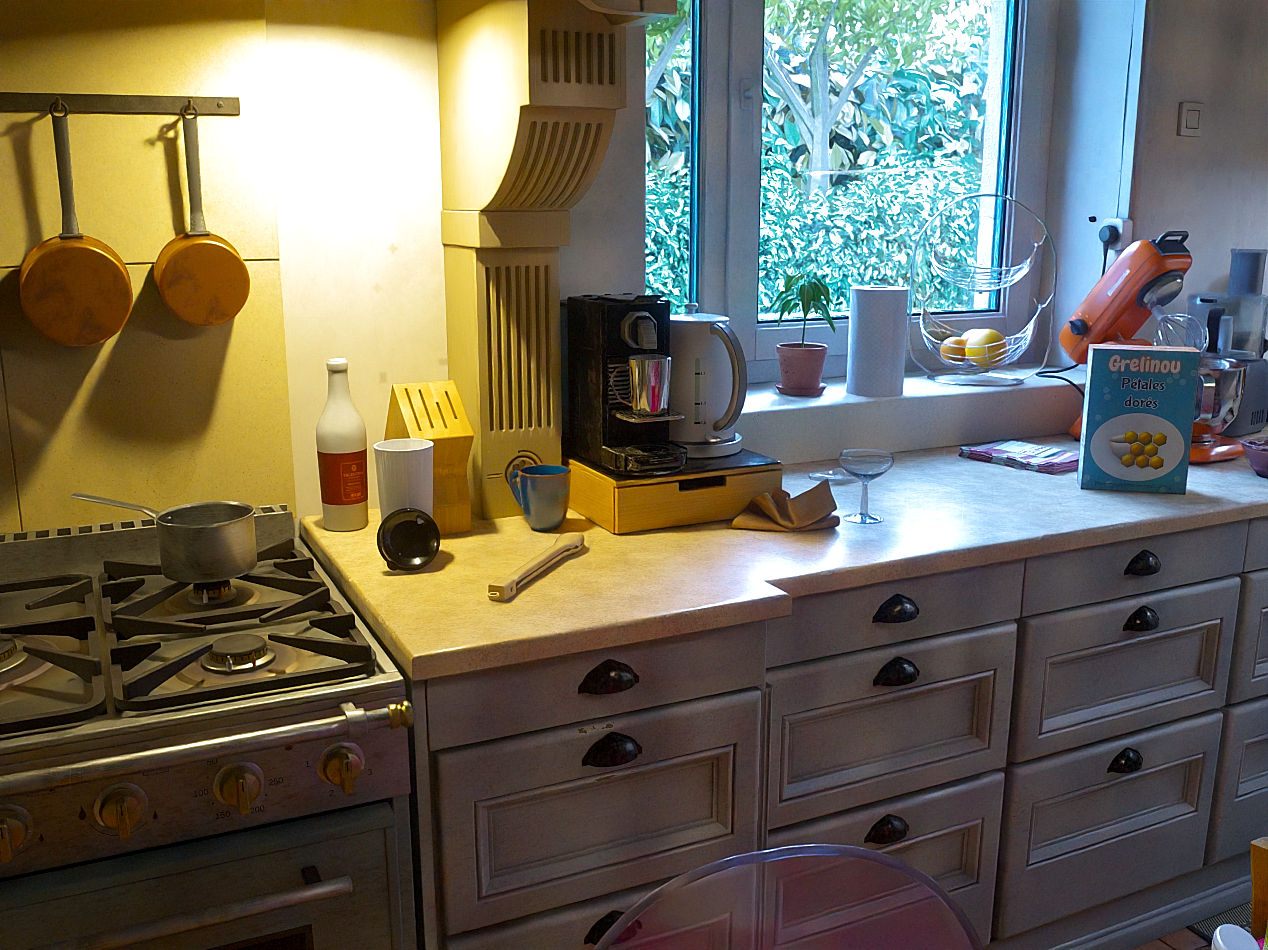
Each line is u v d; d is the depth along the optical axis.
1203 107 2.781
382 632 1.556
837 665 1.819
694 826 1.719
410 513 1.753
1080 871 2.181
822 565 1.783
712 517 2.007
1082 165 2.904
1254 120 2.884
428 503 1.790
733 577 1.727
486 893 1.575
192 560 1.672
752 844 1.755
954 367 2.767
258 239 1.918
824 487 1.968
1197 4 2.723
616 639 1.548
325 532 1.960
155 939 1.344
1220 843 2.358
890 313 2.521
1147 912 2.331
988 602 1.943
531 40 1.628
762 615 1.642
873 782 1.903
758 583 1.700
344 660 1.463
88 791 1.306
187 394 1.921
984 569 1.923
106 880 1.304
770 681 1.767
